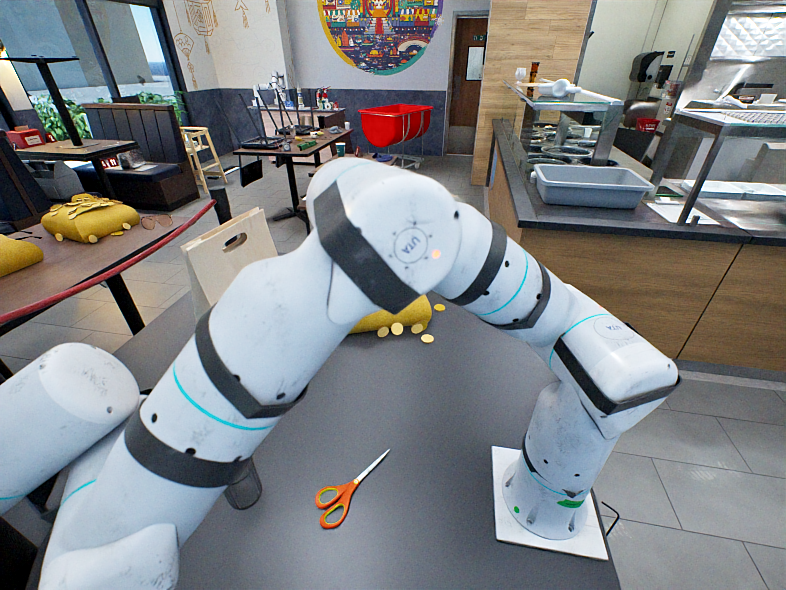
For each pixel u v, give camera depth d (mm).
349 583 601
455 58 5960
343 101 6484
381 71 6132
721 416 1815
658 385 448
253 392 276
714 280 1732
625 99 5657
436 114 6322
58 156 3240
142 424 285
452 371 1010
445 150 6611
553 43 4141
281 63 6031
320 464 777
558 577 609
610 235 1707
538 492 625
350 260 253
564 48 4147
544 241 1782
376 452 801
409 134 5380
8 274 1476
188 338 1125
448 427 856
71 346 361
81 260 1580
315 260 268
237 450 296
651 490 1501
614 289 1850
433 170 5819
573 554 632
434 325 1184
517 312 434
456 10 5511
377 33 5852
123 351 1074
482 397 932
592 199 1841
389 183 245
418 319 1163
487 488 735
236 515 689
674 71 4616
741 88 5343
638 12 5091
